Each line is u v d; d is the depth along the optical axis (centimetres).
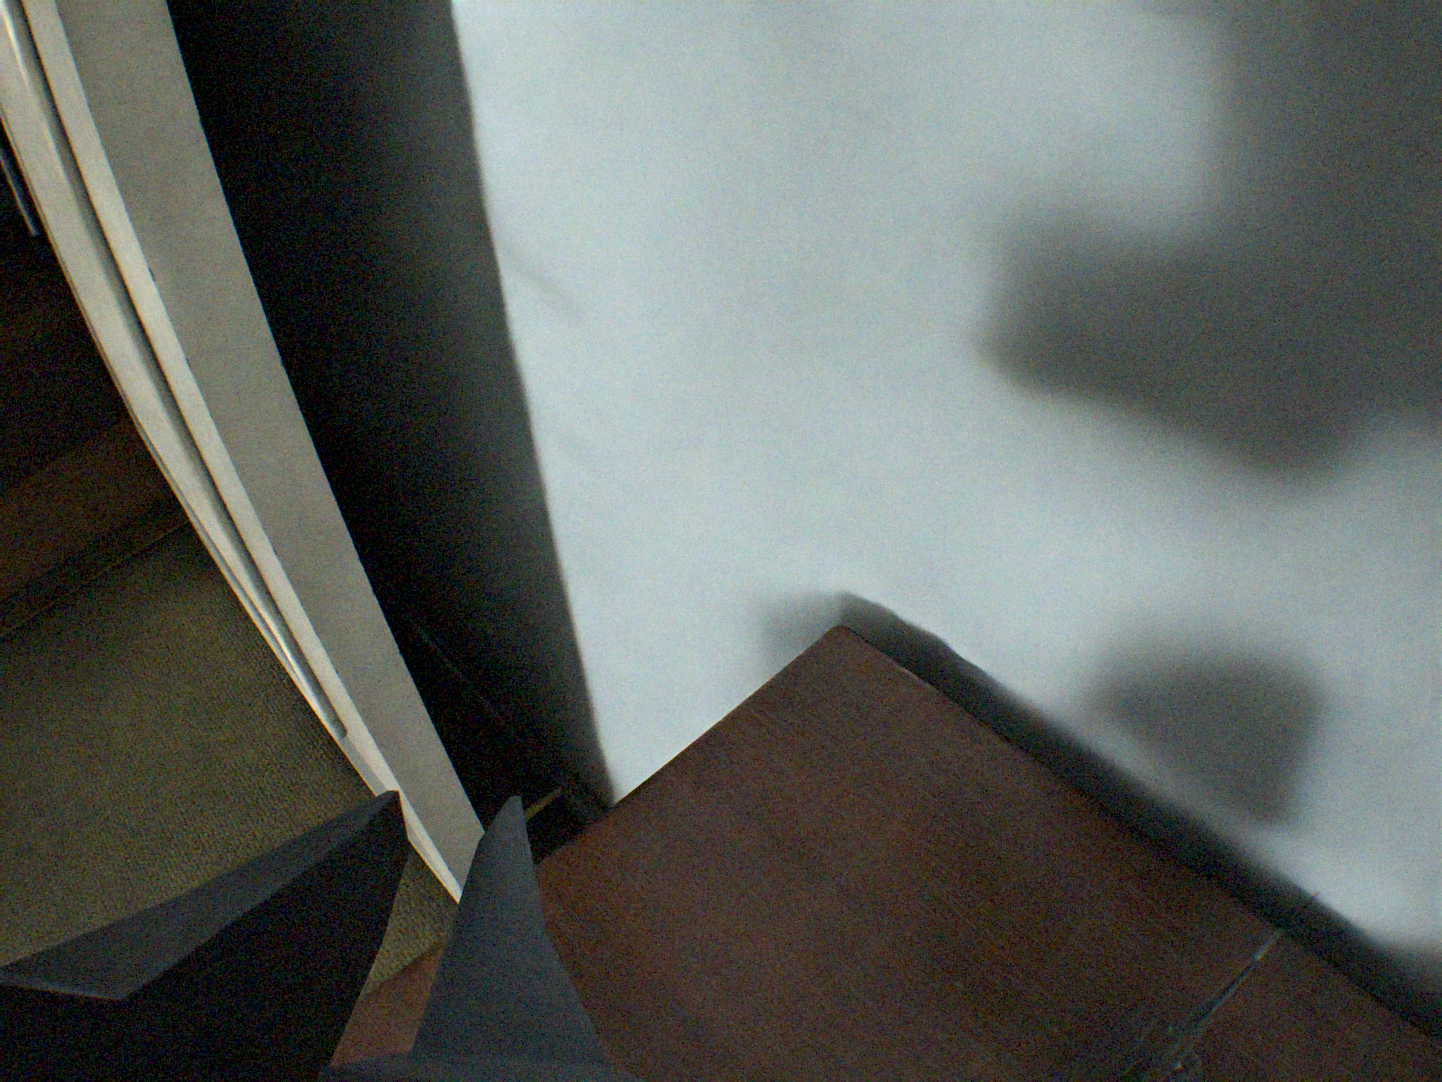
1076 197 18.3
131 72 23.5
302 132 50.7
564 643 61.6
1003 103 18.3
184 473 55.2
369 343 60.9
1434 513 15.2
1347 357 15.3
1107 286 18.9
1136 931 22.3
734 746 27.7
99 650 101.5
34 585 111.8
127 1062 6.5
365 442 75.6
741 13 22.2
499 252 39.6
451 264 44.1
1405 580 16.4
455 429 56.1
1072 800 25.5
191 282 28.8
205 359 30.7
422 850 71.9
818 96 22.1
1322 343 15.6
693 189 27.7
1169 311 18.0
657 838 25.5
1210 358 17.8
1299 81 13.2
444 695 95.0
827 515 31.7
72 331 169.1
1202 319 17.5
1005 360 22.3
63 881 78.1
